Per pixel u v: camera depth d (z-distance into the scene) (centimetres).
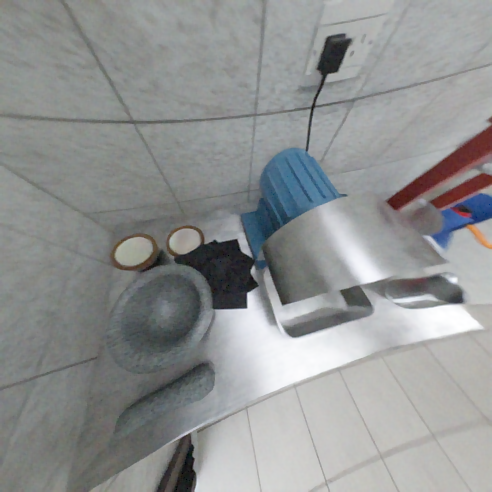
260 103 31.7
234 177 44.9
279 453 78.3
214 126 32.7
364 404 87.4
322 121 38.6
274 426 81.5
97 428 30.0
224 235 48.8
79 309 36.7
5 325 26.9
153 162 35.8
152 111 28.7
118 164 34.7
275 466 76.8
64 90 25.4
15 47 22.6
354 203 20.6
